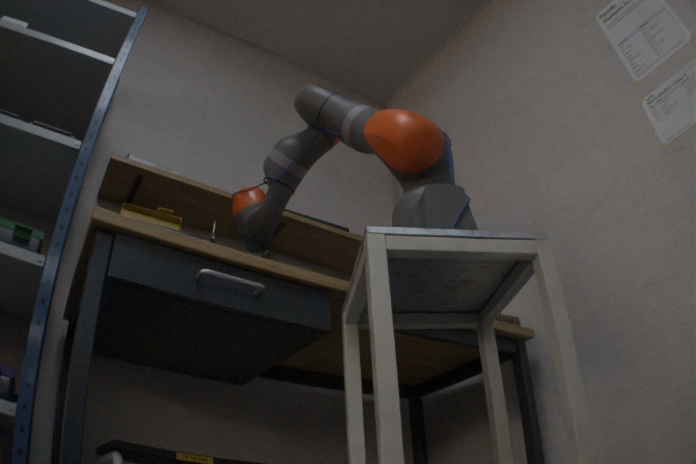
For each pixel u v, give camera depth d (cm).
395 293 116.9
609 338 144.6
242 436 159.2
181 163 200.4
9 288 112.0
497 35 234.3
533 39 211.6
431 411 201.3
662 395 122.2
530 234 101.1
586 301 156.5
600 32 178.3
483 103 230.5
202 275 104.2
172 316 110.3
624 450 126.1
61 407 119.1
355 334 120.4
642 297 138.6
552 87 195.2
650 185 146.2
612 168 161.2
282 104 254.2
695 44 138.6
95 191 170.9
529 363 168.6
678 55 144.5
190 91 222.1
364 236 97.6
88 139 126.5
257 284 109.3
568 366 85.5
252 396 169.2
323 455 172.3
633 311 140.0
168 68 220.9
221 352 129.5
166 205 177.4
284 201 159.7
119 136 188.1
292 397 178.0
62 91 149.5
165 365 138.5
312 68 284.0
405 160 125.4
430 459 192.2
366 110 143.0
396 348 160.9
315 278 122.5
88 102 155.2
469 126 234.8
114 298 102.5
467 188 224.3
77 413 77.9
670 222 136.6
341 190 247.6
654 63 153.1
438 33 266.6
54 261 105.7
